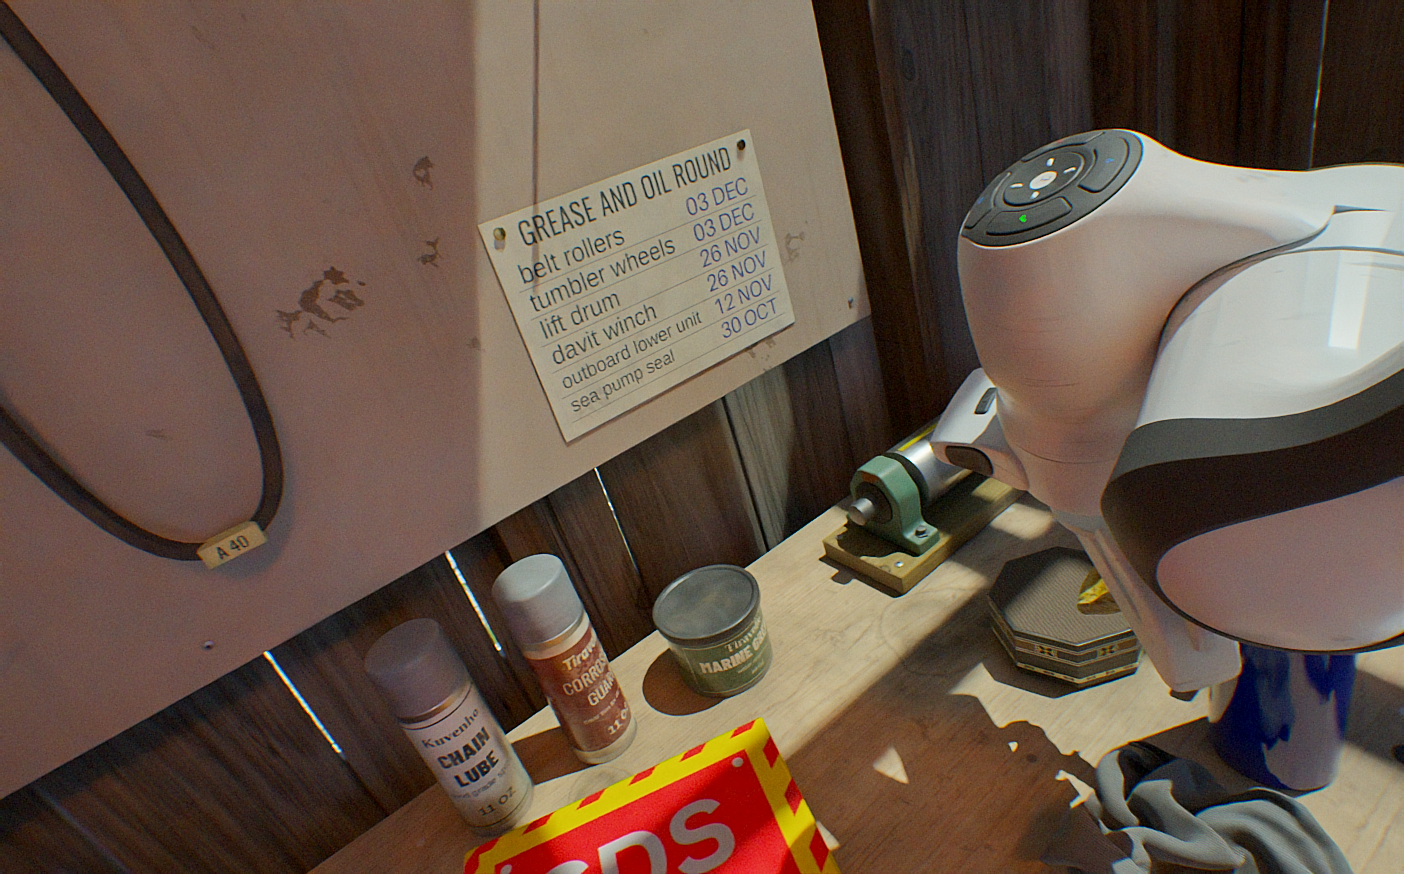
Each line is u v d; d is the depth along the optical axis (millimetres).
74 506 442
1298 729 438
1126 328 277
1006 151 1110
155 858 645
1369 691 509
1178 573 224
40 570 474
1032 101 1120
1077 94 1183
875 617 720
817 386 988
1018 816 501
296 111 499
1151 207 250
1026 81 1102
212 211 484
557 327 644
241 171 489
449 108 555
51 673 489
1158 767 487
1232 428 206
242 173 489
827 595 771
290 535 556
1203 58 1299
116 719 516
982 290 292
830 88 883
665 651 764
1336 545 188
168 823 645
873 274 974
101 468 480
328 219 525
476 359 610
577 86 608
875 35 800
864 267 982
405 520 605
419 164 552
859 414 1049
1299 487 186
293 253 517
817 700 647
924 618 699
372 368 564
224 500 525
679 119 669
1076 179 263
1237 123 1409
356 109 520
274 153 497
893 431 1096
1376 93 1236
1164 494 218
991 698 595
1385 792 450
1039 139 1151
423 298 575
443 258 577
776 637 735
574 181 625
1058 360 291
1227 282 249
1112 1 1120
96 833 615
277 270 513
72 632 491
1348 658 413
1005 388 326
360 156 528
